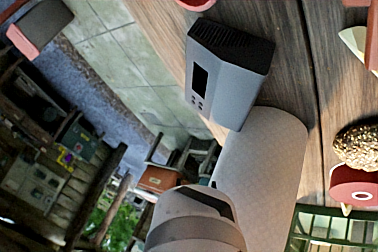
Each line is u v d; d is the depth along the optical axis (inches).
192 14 9.77
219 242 5.11
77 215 145.79
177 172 93.69
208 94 10.57
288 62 9.93
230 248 5.09
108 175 142.01
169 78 74.80
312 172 17.10
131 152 167.43
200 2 7.95
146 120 108.09
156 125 108.34
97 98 112.95
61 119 143.04
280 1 7.87
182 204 6.91
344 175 13.81
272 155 11.03
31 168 121.59
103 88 99.73
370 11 3.77
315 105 11.39
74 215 146.52
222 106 10.69
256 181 10.29
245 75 8.57
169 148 126.72
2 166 102.51
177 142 114.71
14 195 111.18
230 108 10.58
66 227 139.96
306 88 10.70
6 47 105.15
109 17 61.68
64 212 140.08
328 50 8.65
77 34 73.88
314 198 21.33
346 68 8.92
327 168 15.83
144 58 71.20
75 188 149.83
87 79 98.92
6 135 110.33
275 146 11.31
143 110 100.91
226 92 9.78
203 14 9.58
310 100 11.21
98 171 167.48
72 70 98.16
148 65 73.35
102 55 78.56
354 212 20.42
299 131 12.32
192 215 5.84
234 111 10.65
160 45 12.08
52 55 94.88
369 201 14.35
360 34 6.75
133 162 191.53
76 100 127.55
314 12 7.67
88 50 79.39
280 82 11.06
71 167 148.14
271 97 12.15
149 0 9.91
